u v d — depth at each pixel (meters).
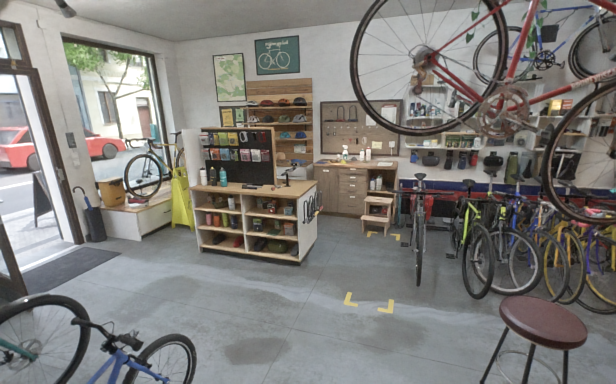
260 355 2.196
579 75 3.374
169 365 2.128
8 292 2.804
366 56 4.492
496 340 2.284
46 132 3.647
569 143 3.993
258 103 5.247
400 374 2.014
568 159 3.866
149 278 3.243
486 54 4.014
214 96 5.506
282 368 2.082
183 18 4.079
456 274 3.183
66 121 3.824
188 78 5.571
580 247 2.423
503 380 1.953
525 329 1.515
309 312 2.645
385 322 2.501
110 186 4.162
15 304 1.677
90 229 4.110
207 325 2.514
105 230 4.351
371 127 4.745
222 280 3.172
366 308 2.680
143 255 3.764
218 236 3.824
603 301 2.688
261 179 3.558
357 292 2.914
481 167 4.426
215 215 3.624
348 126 4.856
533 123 3.954
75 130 3.952
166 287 3.070
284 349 2.246
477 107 1.323
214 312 2.674
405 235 4.167
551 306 1.667
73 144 3.913
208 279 3.197
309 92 4.906
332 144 5.028
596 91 1.227
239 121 5.476
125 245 4.058
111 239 4.260
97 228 4.124
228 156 3.565
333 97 4.822
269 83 5.079
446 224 4.480
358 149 4.912
